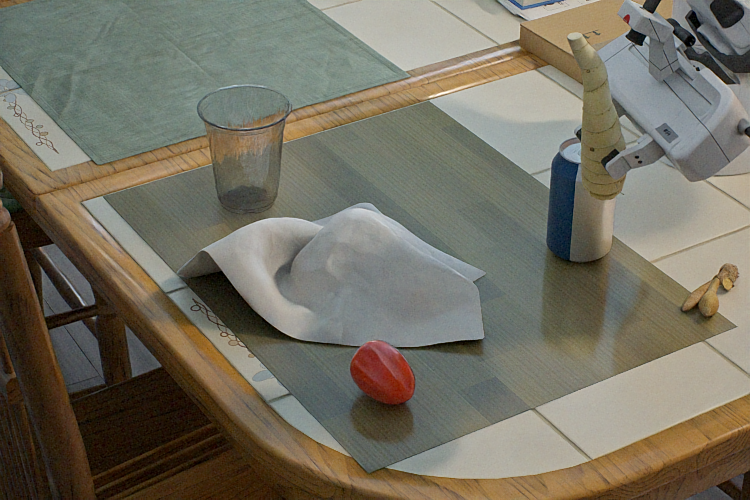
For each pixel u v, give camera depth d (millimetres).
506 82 2149
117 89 2126
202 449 1931
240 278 1712
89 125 2052
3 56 2198
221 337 1706
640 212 1901
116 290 1778
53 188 1937
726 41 1538
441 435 1583
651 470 1549
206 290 1771
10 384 1666
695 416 1611
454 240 1851
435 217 1889
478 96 2118
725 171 1964
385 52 2214
